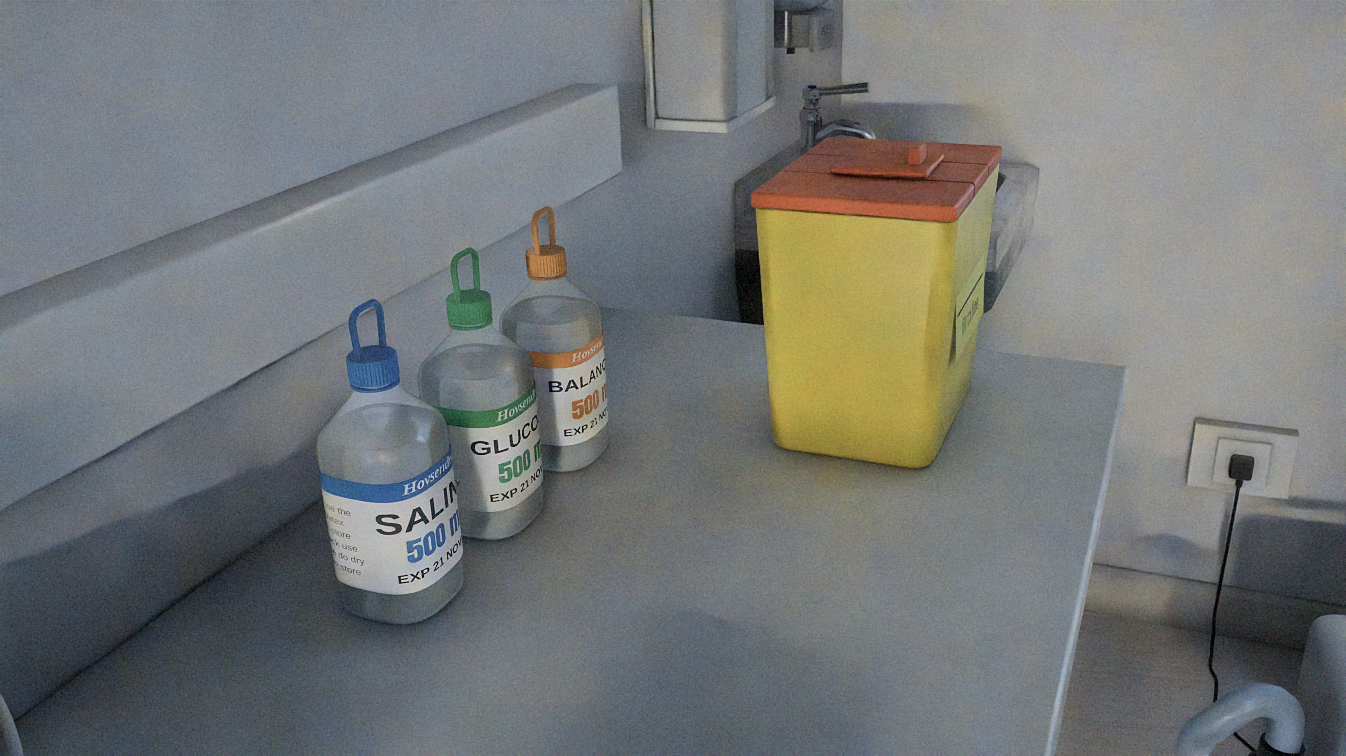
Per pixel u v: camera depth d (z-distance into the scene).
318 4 0.862
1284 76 1.866
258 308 0.771
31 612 0.701
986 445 0.975
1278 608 2.167
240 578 0.827
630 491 0.923
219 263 0.735
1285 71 1.863
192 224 0.778
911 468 0.943
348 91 0.904
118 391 0.676
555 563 0.832
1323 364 1.999
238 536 0.854
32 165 0.665
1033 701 0.681
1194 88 1.921
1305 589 2.149
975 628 0.747
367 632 0.764
